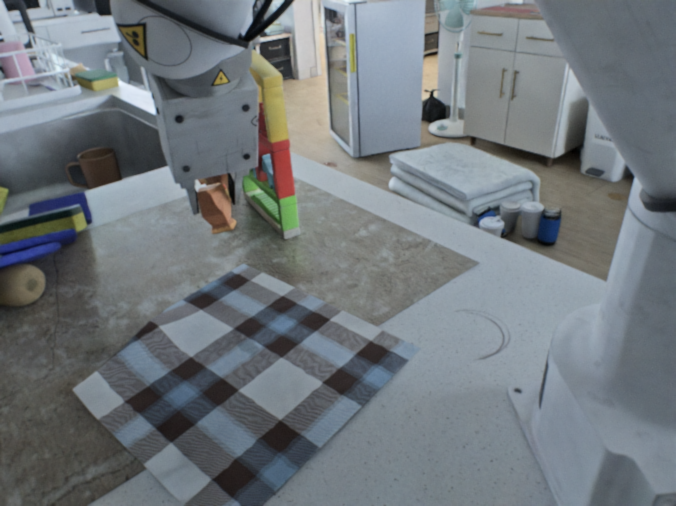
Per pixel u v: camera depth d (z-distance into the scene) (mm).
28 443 370
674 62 121
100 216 681
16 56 1353
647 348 263
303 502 322
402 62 2946
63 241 563
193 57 304
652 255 245
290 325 466
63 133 1214
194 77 366
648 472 244
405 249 569
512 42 2745
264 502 321
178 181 449
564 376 298
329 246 583
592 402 281
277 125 532
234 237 612
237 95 406
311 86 4744
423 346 437
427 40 5484
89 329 478
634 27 123
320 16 7047
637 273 256
